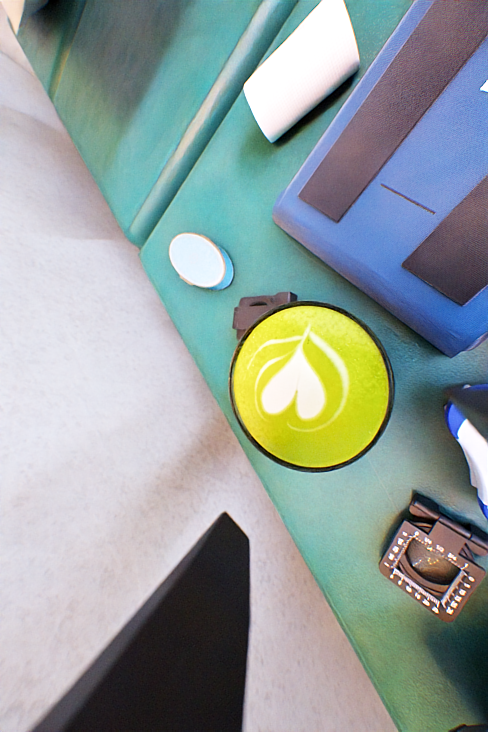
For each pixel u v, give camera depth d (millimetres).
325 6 173
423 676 177
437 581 166
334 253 183
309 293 225
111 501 241
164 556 242
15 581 173
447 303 146
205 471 334
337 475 210
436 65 148
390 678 188
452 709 169
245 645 53
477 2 139
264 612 273
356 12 207
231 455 384
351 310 206
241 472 376
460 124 144
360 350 120
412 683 181
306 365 134
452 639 169
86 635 179
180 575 52
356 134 171
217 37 285
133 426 304
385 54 165
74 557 200
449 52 145
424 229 152
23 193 437
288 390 139
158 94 337
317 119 223
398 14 191
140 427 310
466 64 143
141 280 520
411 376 183
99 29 422
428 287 151
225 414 278
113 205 394
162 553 242
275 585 301
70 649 171
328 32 175
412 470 182
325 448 128
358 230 172
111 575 208
